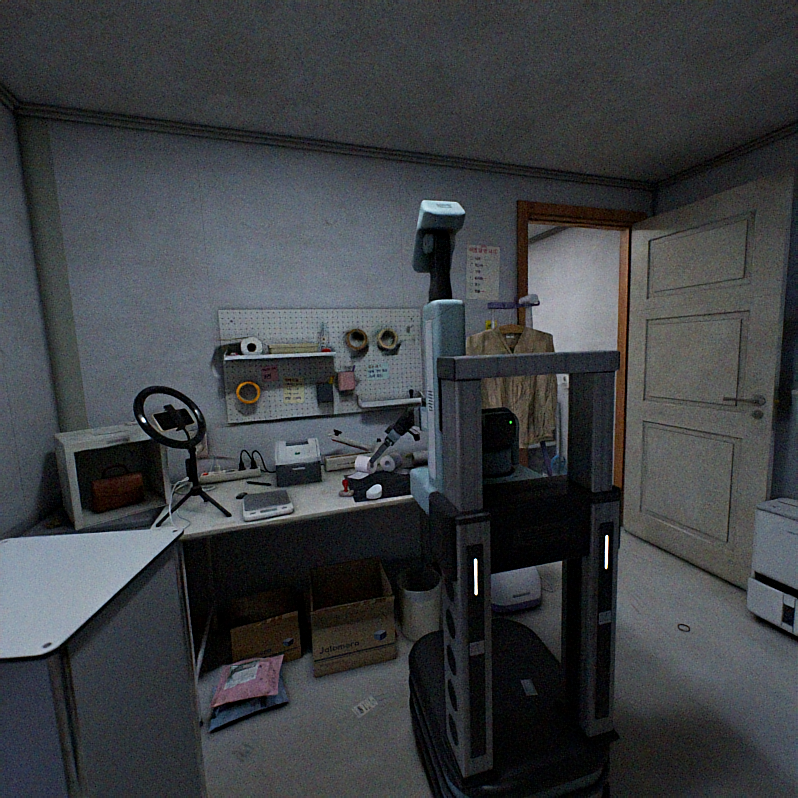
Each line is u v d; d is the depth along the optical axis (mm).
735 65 1455
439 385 956
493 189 2204
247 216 1824
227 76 1413
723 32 1295
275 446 1788
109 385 1718
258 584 2008
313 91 1512
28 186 1564
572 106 1671
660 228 2348
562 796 999
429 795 1177
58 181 1592
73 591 767
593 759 1005
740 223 1958
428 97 1575
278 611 1843
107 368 1709
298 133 1799
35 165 1565
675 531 2398
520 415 1933
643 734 1335
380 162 1992
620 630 1816
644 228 2445
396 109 1646
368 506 1497
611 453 976
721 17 1234
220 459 1891
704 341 2161
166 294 1752
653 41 1323
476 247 2205
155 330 1752
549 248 3553
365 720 1422
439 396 959
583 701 1045
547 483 1039
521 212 2262
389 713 1446
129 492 1555
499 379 1872
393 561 2237
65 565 865
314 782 1224
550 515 944
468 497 891
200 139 1734
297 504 1518
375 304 2056
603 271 3008
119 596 788
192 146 1727
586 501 966
